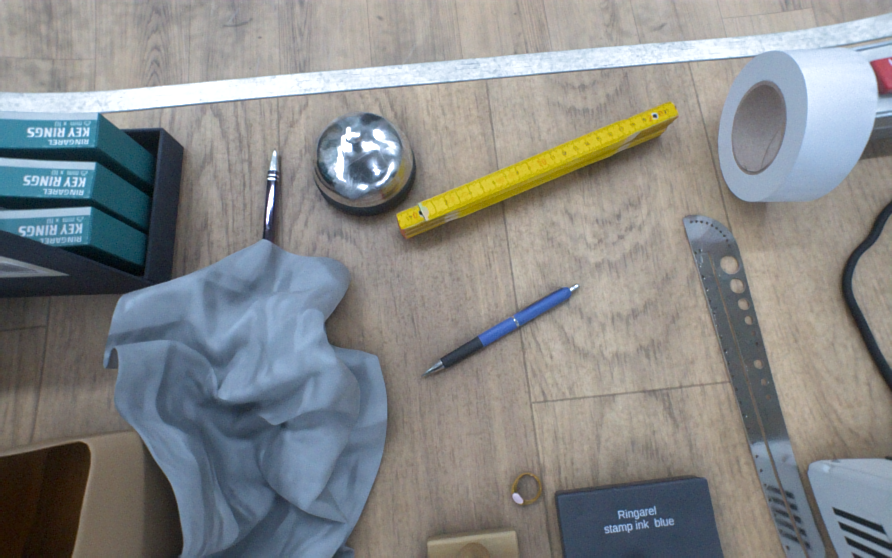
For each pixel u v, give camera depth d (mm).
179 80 1371
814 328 406
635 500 358
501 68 458
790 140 348
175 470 274
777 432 385
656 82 457
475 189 393
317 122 444
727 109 426
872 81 334
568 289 402
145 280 373
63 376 391
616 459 381
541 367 397
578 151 401
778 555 368
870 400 394
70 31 1401
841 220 428
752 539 370
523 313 397
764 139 419
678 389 394
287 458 326
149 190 409
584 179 434
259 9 1427
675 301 410
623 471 379
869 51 415
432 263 415
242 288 355
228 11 1424
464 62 459
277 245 417
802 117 336
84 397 387
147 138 415
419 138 441
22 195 328
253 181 430
